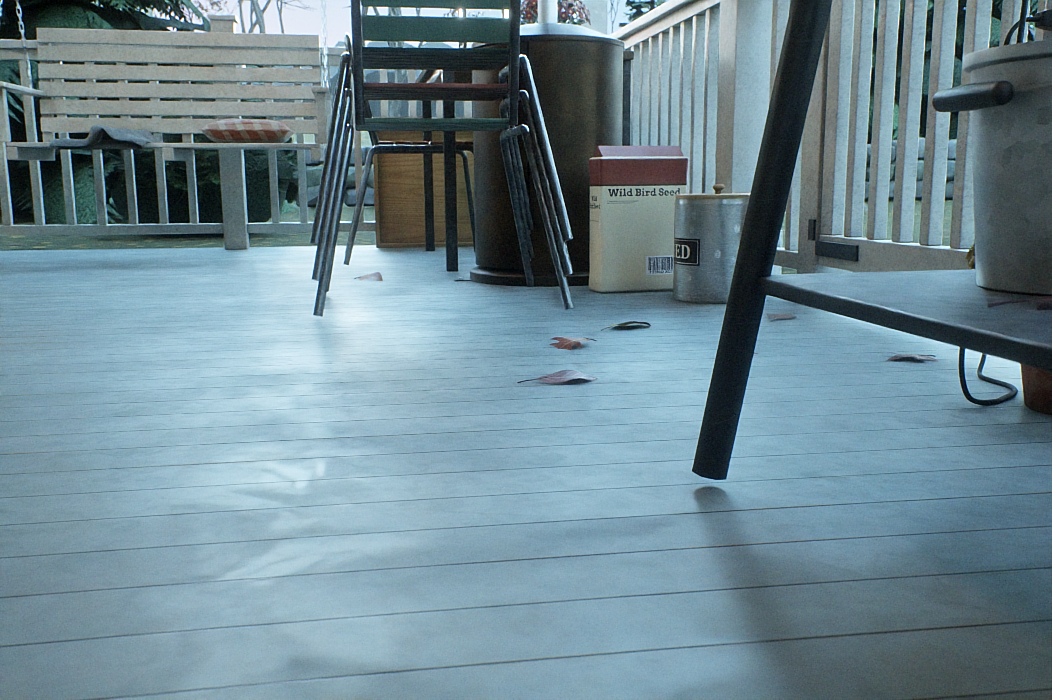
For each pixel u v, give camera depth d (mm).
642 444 1212
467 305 2582
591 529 919
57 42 4476
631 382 1584
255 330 2174
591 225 2868
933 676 648
